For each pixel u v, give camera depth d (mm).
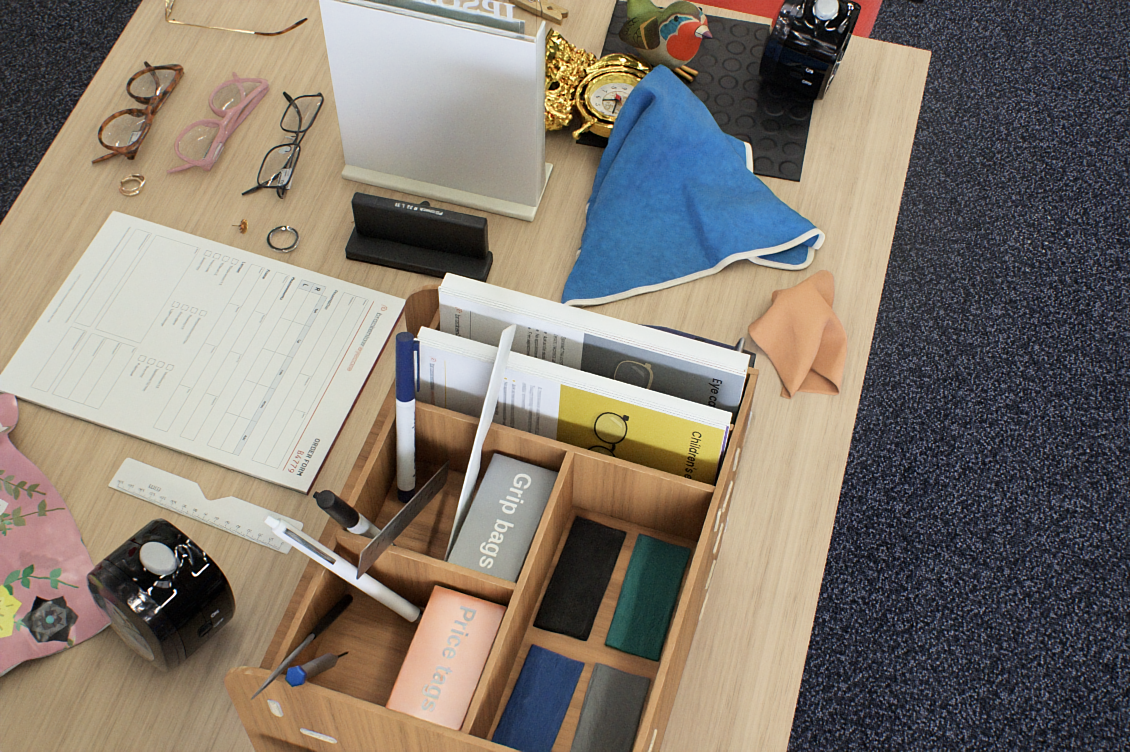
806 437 1280
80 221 1397
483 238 1339
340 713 887
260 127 1466
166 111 1475
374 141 1391
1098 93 2516
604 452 1000
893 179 1441
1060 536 2054
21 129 2434
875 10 1928
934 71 2538
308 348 1316
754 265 1381
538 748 929
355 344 1319
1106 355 2221
